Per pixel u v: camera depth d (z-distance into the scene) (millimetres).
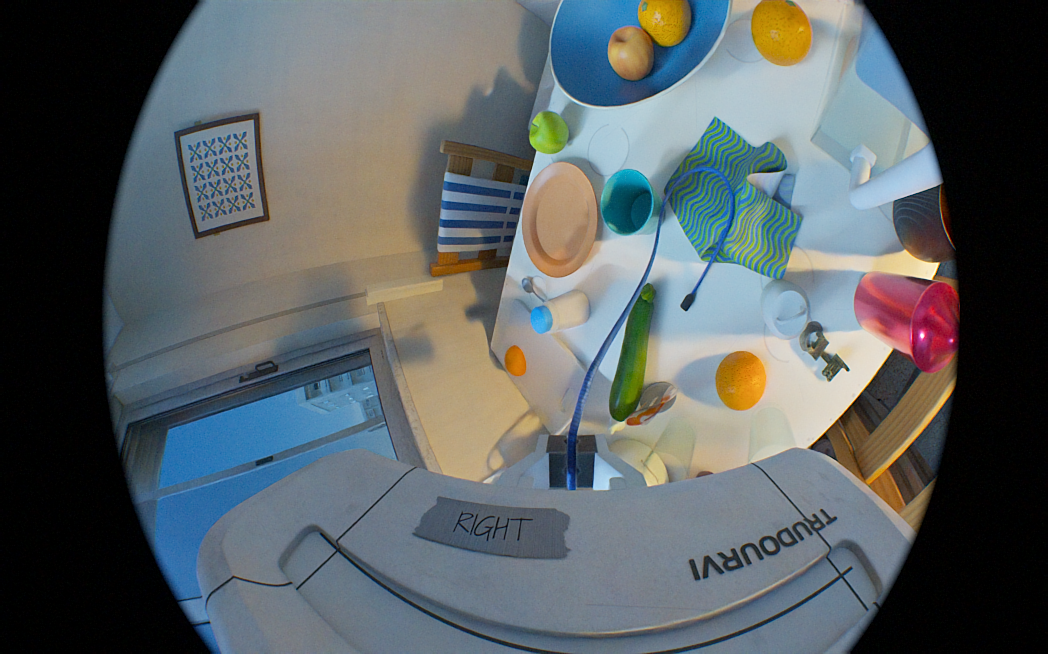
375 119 568
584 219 363
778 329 143
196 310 275
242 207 356
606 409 403
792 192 134
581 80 254
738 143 167
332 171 561
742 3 85
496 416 547
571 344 445
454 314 770
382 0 319
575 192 365
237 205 337
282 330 445
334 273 698
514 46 681
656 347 312
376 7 324
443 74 616
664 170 250
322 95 395
